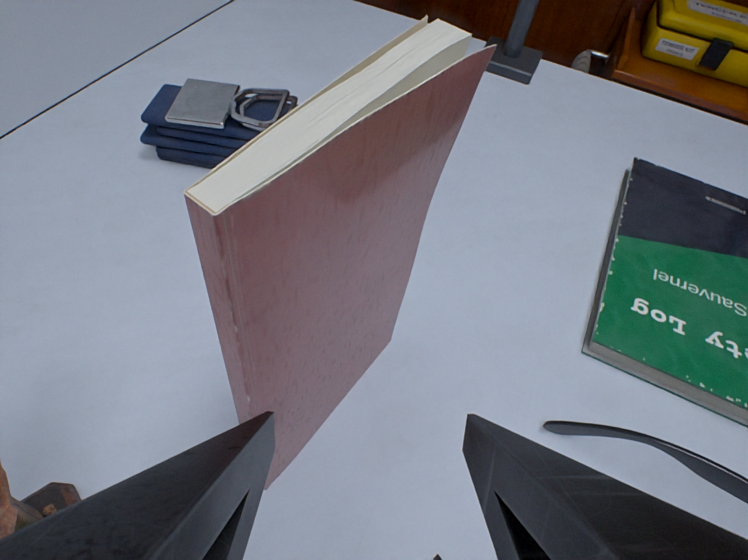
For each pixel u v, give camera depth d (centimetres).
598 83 51.8
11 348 26.0
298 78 45.7
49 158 35.4
